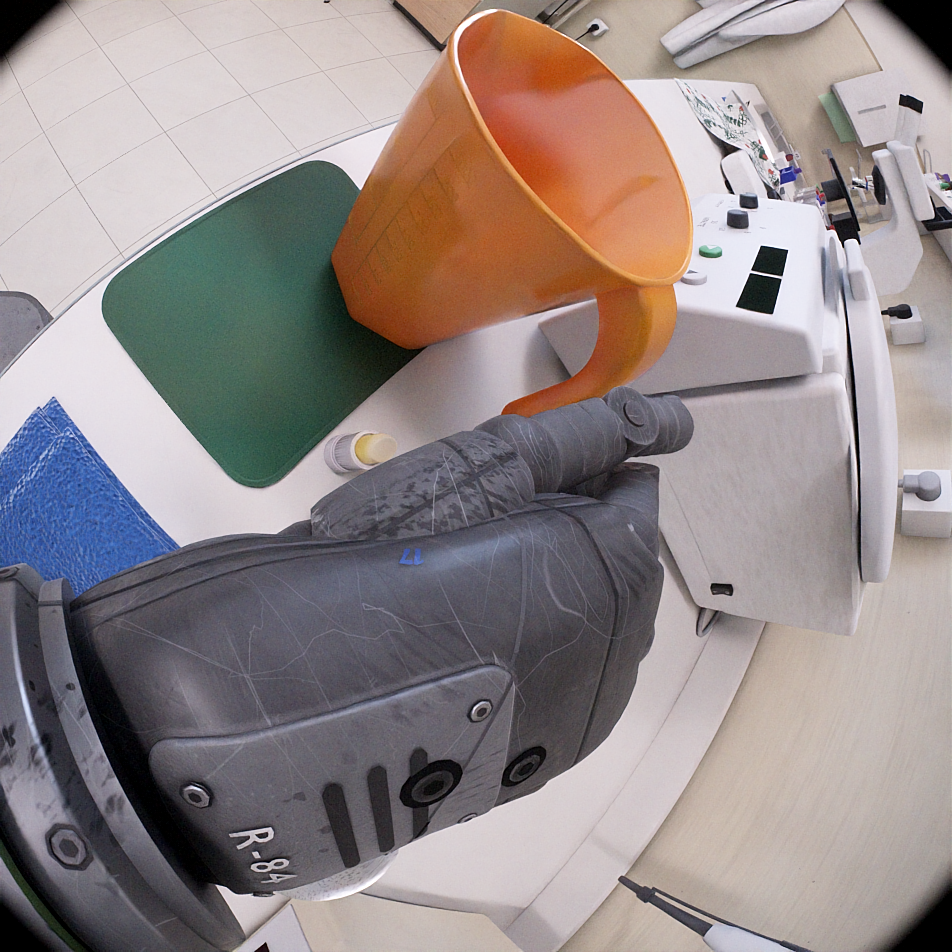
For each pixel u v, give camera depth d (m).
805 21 0.597
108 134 0.648
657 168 0.148
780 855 0.222
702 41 0.979
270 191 0.183
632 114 0.138
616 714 0.067
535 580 0.051
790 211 0.250
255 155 0.911
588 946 0.246
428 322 0.186
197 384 0.172
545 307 0.153
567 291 0.132
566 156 0.172
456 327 0.187
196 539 0.175
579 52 0.116
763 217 0.250
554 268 0.118
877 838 0.166
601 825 0.348
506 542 0.052
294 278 0.195
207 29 0.717
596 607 0.053
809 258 0.193
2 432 0.118
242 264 0.179
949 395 0.388
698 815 0.309
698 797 0.324
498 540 0.052
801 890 0.179
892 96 0.581
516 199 0.096
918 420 0.419
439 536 0.052
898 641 0.284
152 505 0.163
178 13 0.632
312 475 0.207
